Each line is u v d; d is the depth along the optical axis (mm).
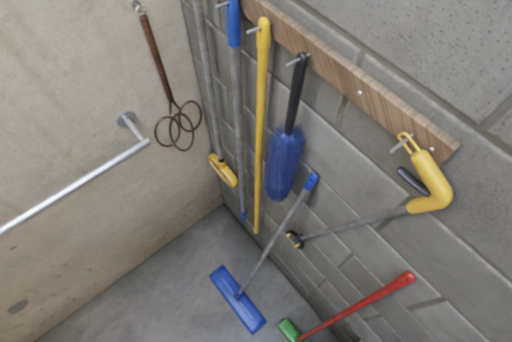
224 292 1909
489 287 582
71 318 1856
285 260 1737
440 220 591
